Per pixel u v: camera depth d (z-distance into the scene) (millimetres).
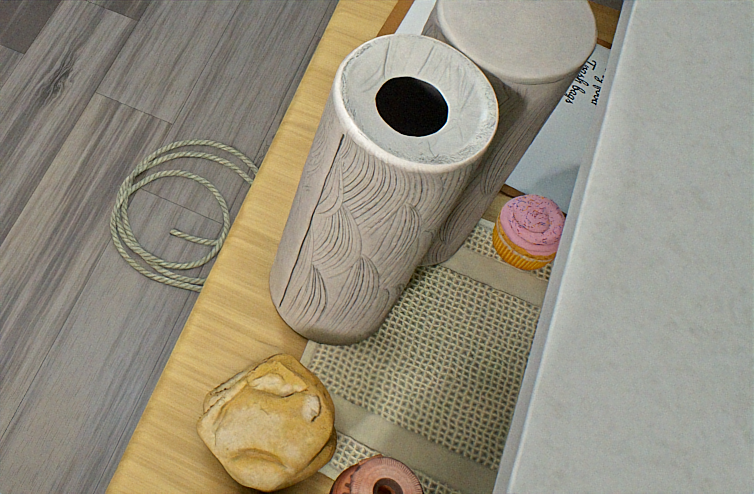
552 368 344
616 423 334
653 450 329
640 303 358
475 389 846
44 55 2182
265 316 885
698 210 379
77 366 1791
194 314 888
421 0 1086
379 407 837
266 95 2125
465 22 688
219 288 900
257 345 870
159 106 2108
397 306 888
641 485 323
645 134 398
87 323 1836
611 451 329
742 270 365
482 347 867
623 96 409
